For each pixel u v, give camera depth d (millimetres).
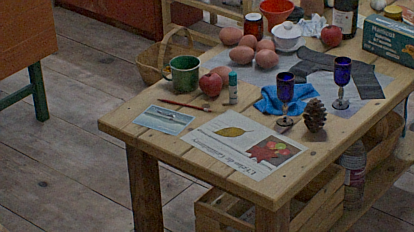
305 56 2650
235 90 2412
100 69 4217
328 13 2905
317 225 2702
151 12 4297
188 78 2469
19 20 3413
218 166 2183
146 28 4378
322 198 2667
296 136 2286
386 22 2594
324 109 2263
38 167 3535
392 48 2587
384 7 2910
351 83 2507
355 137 2313
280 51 2688
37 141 3698
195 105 2436
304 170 2156
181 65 2538
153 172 2507
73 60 4305
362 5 2949
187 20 4548
